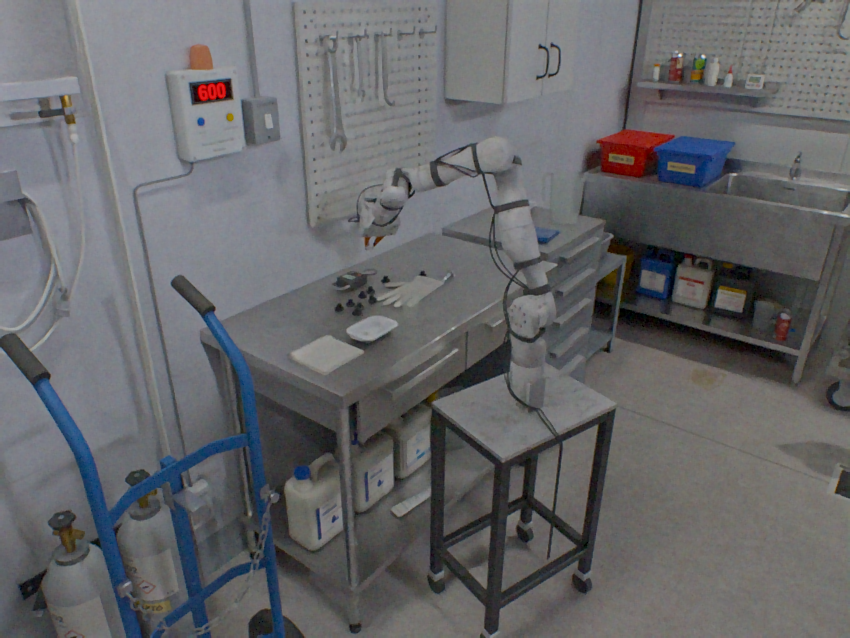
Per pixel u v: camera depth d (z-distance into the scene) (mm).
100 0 1486
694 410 3168
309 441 2494
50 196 1517
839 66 3236
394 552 2098
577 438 2968
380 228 2063
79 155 1543
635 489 2664
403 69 2293
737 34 3455
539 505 2284
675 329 3929
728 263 3570
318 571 2048
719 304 3624
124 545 1771
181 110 1659
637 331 3905
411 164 2470
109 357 1746
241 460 2139
